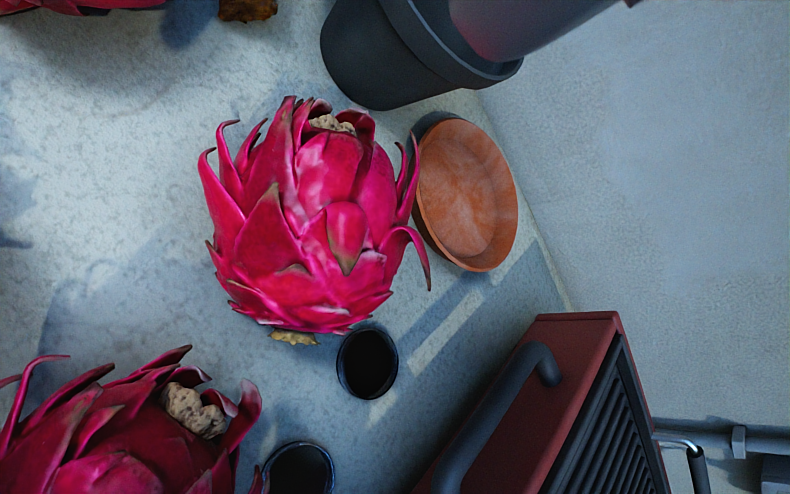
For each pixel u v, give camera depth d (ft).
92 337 0.554
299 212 0.522
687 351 1.331
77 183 0.564
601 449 0.921
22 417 0.476
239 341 0.704
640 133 1.071
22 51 0.520
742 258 1.058
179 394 0.474
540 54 1.123
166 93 0.668
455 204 1.098
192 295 0.662
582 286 1.477
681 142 1.013
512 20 0.206
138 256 0.614
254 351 0.719
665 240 1.186
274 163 0.529
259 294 0.536
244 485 0.669
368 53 0.774
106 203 0.590
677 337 1.330
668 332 1.344
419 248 0.601
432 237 0.958
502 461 0.779
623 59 0.995
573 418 0.815
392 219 0.596
